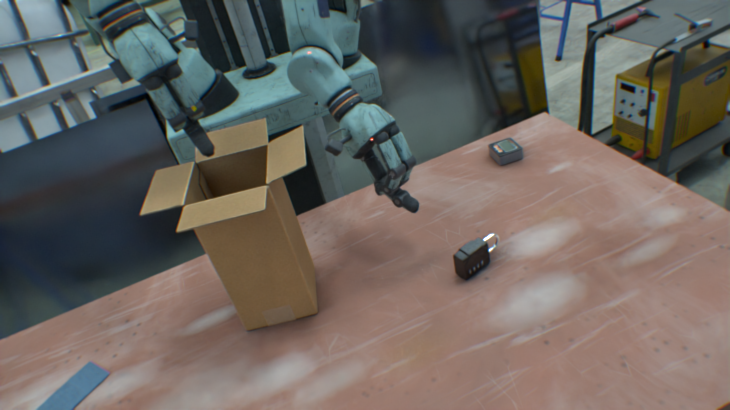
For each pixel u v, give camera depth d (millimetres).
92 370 913
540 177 1085
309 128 1611
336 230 1086
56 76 2215
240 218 778
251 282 850
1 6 2038
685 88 2039
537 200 1030
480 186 1103
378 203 1130
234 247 806
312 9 867
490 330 810
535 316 813
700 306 767
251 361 859
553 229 957
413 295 900
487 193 1080
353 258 1007
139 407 832
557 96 3032
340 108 898
